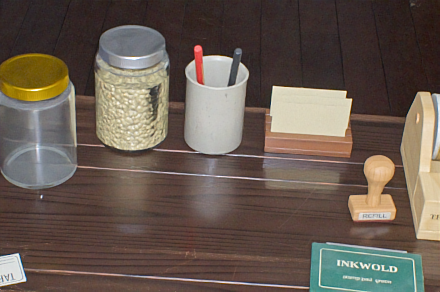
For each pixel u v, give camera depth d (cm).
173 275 98.8
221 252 101.8
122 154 114.3
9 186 108.5
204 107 111.3
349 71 308.4
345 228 106.0
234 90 110.4
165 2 337.8
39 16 325.3
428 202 102.2
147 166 112.7
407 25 333.9
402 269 98.6
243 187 110.6
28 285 96.6
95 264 99.4
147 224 104.7
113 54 107.8
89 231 103.3
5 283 96.5
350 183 112.3
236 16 332.7
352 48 319.8
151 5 335.6
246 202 108.5
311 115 114.4
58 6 331.4
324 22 332.6
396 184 112.6
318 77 304.6
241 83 110.6
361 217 106.2
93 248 101.3
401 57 316.9
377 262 99.3
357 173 113.8
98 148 115.0
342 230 105.7
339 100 115.0
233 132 114.0
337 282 96.6
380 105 293.9
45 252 100.4
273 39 321.7
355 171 114.1
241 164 114.0
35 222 104.0
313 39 323.1
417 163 107.2
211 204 107.9
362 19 335.6
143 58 107.8
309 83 301.6
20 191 108.0
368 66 311.4
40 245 101.2
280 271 100.1
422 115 106.4
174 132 118.3
